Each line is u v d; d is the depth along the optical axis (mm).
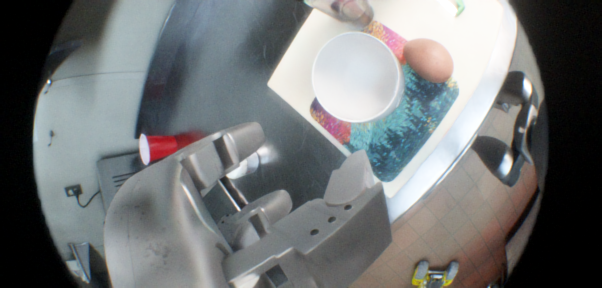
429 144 281
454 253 937
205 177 111
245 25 454
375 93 248
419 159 292
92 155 575
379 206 66
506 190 722
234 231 129
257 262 53
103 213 780
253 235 135
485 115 228
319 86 227
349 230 59
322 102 215
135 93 612
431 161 291
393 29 284
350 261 60
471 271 827
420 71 237
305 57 374
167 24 516
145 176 68
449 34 233
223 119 521
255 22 438
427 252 1054
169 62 627
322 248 54
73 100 386
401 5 266
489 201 806
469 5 192
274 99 434
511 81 323
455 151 266
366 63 247
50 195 365
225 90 507
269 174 464
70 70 317
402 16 271
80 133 476
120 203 52
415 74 278
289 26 395
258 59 444
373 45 217
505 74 188
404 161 304
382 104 244
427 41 217
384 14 286
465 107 249
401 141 304
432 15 241
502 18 152
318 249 53
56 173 401
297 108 396
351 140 348
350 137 348
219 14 499
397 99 183
